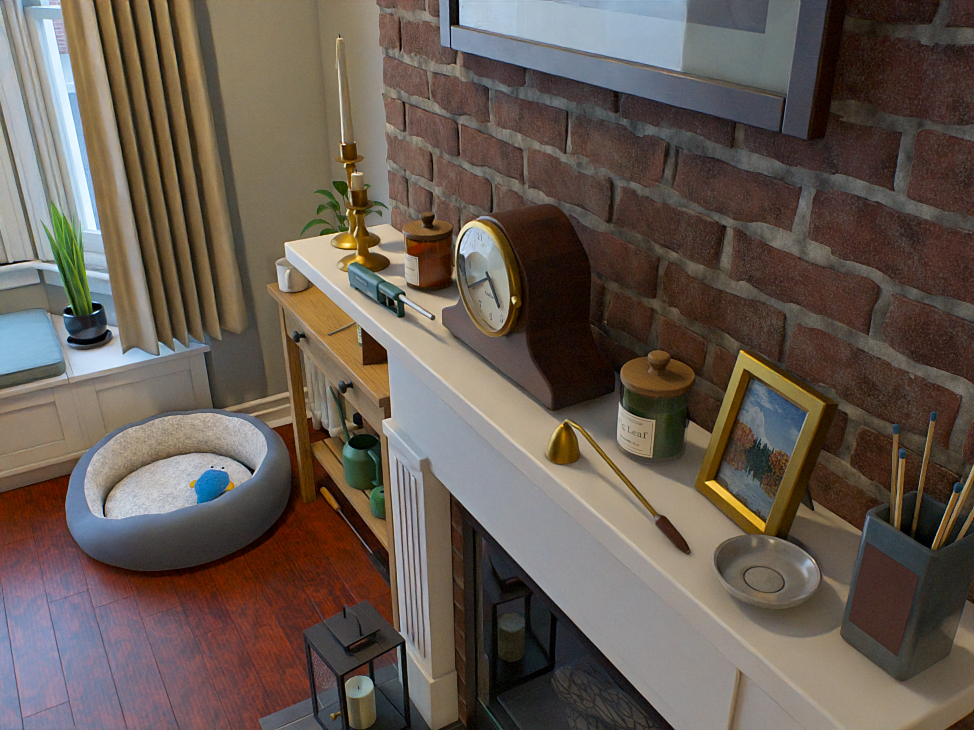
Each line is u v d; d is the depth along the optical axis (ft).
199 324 9.782
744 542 2.936
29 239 10.848
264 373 10.978
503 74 4.374
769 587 2.794
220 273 9.877
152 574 8.784
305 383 11.320
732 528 3.094
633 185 3.729
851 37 2.677
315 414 10.823
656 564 2.933
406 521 6.523
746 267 3.279
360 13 8.645
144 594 8.531
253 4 9.258
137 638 8.022
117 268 9.417
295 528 9.403
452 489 5.736
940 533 2.256
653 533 3.074
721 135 3.232
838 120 2.793
